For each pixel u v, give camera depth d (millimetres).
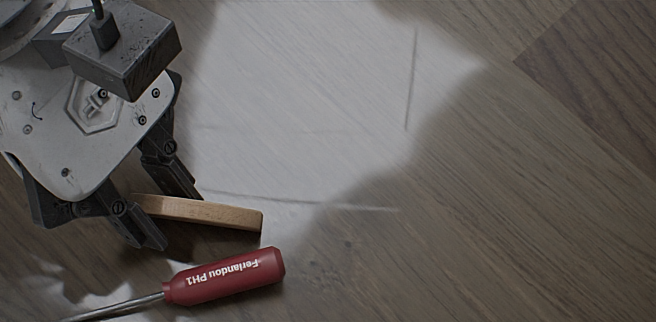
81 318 713
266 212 759
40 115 632
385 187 773
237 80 801
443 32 830
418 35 828
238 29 820
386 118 796
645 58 832
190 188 727
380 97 803
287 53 814
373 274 745
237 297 732
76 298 725
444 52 823
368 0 838
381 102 801
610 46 835
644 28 844
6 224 743
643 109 813
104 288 729
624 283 754
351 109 797
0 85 616
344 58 815
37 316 718
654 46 837
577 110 809
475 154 789
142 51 560
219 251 745
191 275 712
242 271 712
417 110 801
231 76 802
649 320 744
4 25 640
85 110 651
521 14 842
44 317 718
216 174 769
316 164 777
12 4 592
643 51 835
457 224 765
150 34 566
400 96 805
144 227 705
